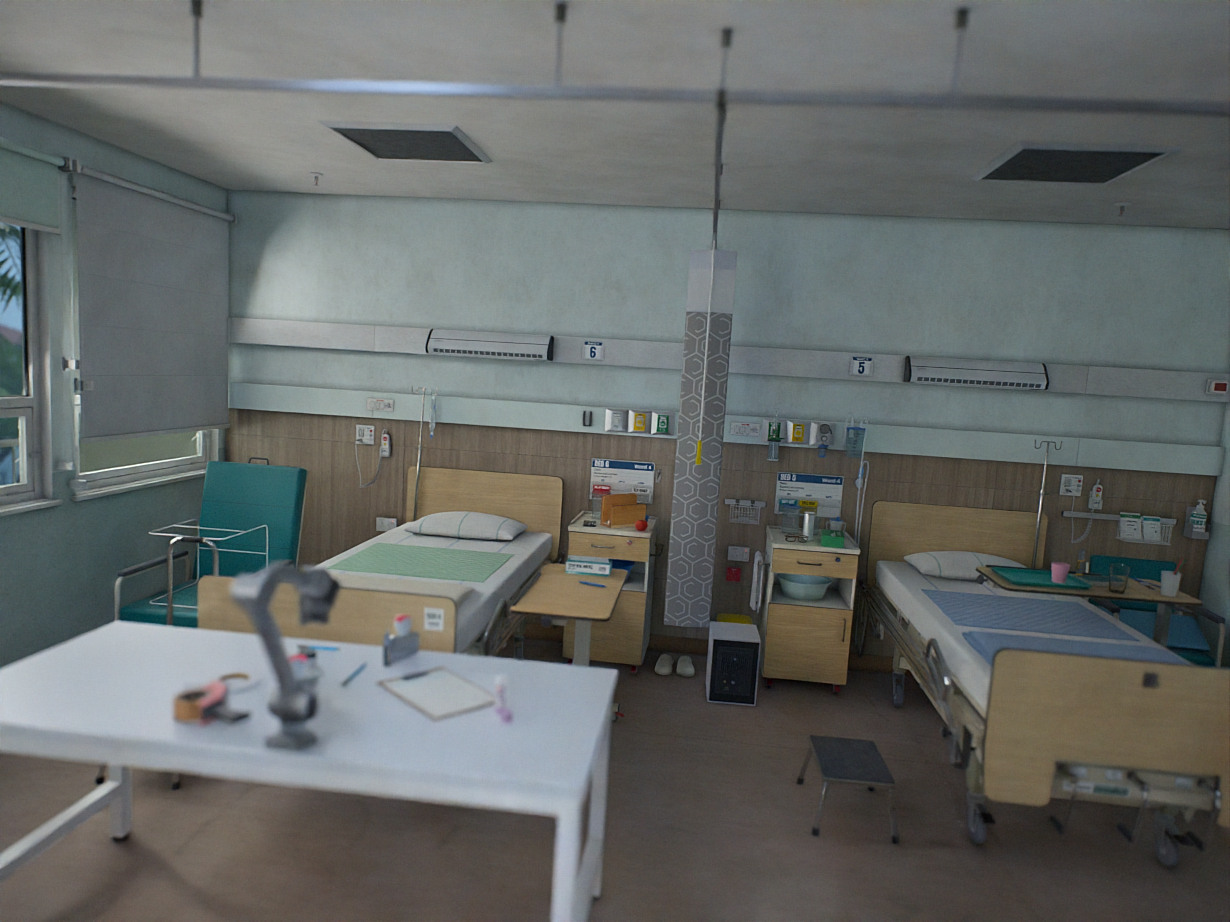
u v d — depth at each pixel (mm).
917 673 3566
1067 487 4775
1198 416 4679
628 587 4695
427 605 2943
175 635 2726
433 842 2973
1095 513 4746
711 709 4307
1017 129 3053
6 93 3374
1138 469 4693
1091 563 4691
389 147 3831
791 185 4143
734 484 5001
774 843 3098
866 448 4851
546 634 5234
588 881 2439
